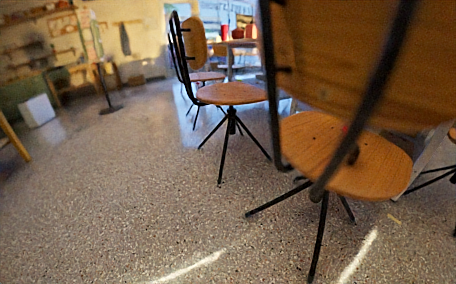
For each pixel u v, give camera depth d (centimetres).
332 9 14.8
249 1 390.1
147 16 286.3
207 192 80.6
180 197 76.7
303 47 21.2
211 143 120.8
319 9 16.1
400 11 7.2
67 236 47.2
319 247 43.5
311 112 57.7
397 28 7.9
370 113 13.0
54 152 101.0
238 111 176.8
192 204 73.5
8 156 86.8
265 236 60.3
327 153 35.7
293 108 122.8
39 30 165.6
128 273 42.0
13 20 114.5
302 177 73.4
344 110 20.1
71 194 67.8
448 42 7.5
